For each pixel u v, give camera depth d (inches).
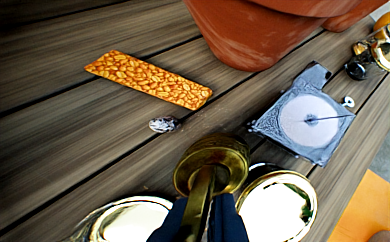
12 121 4.42
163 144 5.65
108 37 5.76
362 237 10.33
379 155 56.61
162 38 6.48
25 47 4.85
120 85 5.58
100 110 5.21
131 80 5.21
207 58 7.04
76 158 4.74
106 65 5.06
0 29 4.70
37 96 4.72
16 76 4.64
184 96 5.74
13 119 4.44
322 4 2.77
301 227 4.29
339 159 8.59
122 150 5.19
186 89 5.83
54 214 4.31
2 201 4.05
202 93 6.02
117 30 5.92
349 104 9.58
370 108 10.63
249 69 7.17
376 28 12.06
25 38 4.90
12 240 3.96
